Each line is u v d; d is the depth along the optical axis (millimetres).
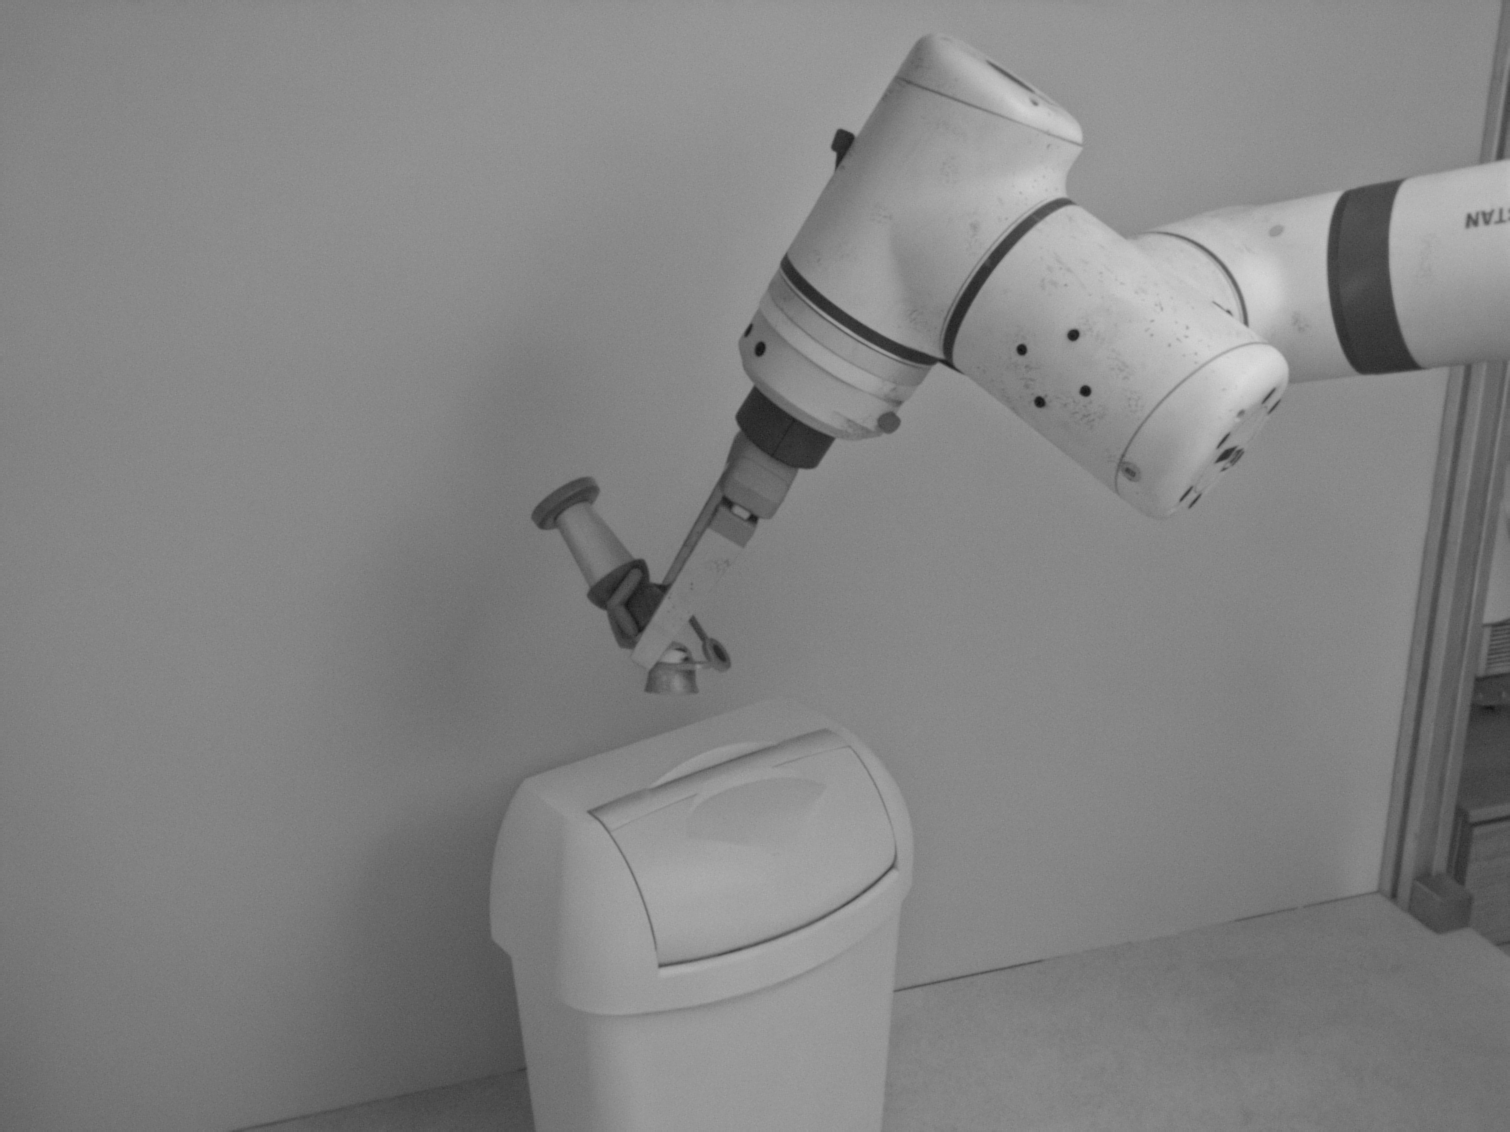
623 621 931
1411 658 1493
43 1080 1202
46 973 1177
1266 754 1479
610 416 1177
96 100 1007
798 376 842
